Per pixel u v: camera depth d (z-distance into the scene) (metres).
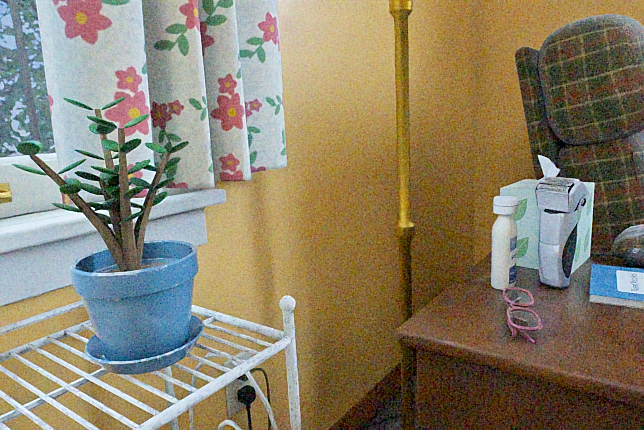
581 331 0.541
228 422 0.623
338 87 1.112
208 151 0.662
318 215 1.086
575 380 0.458
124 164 0.457
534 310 0.603
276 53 0.802
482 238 1.957
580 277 0.709
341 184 1.153
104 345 0.458
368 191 1.259
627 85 0.919
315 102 1.046
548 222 0.655
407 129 0.886
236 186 0.874
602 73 0.931
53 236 0.576
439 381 0.571
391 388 1.430
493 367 0.506
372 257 1.303
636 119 0.931
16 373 0.595
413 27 1.397
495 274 0.675
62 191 0.434
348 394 1.255
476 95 1.862
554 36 0.985
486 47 1.807
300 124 1.009
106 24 0.553
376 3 1.220
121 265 0.478
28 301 0.600
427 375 0.579
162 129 0.670
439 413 0.579
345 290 1.204
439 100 1.590
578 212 0.722
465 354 0.522
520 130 1.791
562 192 0.634
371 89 1.232
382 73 1.271
